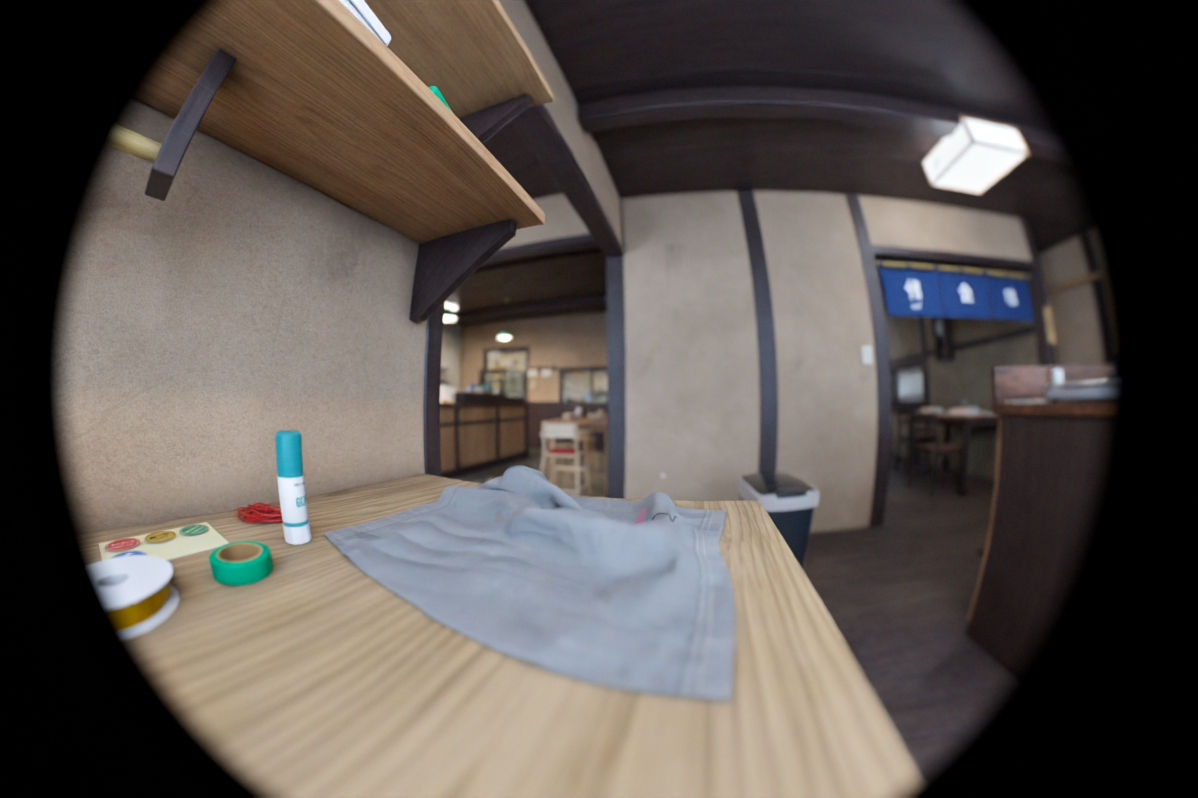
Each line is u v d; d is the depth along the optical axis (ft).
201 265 0.650
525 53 1.333
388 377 1.592
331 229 1.187
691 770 0.205
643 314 7.581
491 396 15.195
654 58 3.637
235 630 0.288
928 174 3.908
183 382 0.616
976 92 2.183
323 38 0.434
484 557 0.792
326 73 0.541
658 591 0.602
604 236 6.795
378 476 1.478
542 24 3.043
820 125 4.333
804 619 0.452
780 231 6.739
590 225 6.318
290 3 0.311
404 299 1.695
